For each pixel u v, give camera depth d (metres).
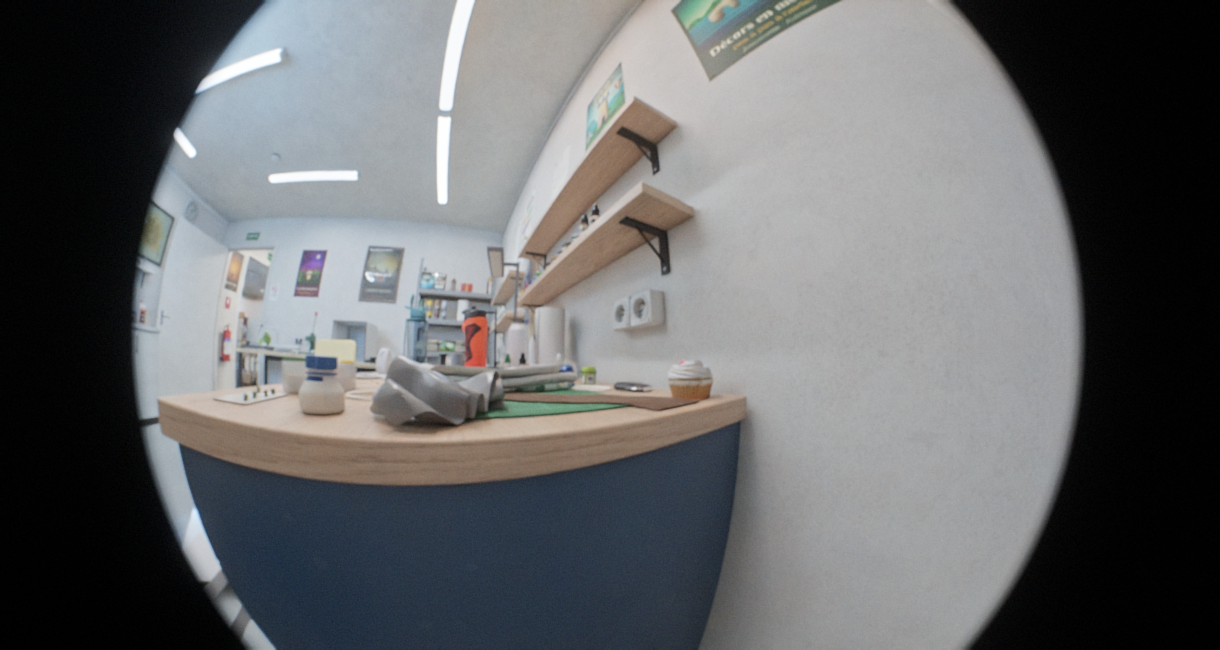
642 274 0.573
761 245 0.328
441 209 2.356
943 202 0.099
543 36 0.775
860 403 0.202
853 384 0.213
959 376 0.098
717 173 0.389
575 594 0.179
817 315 0.259
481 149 1.621
